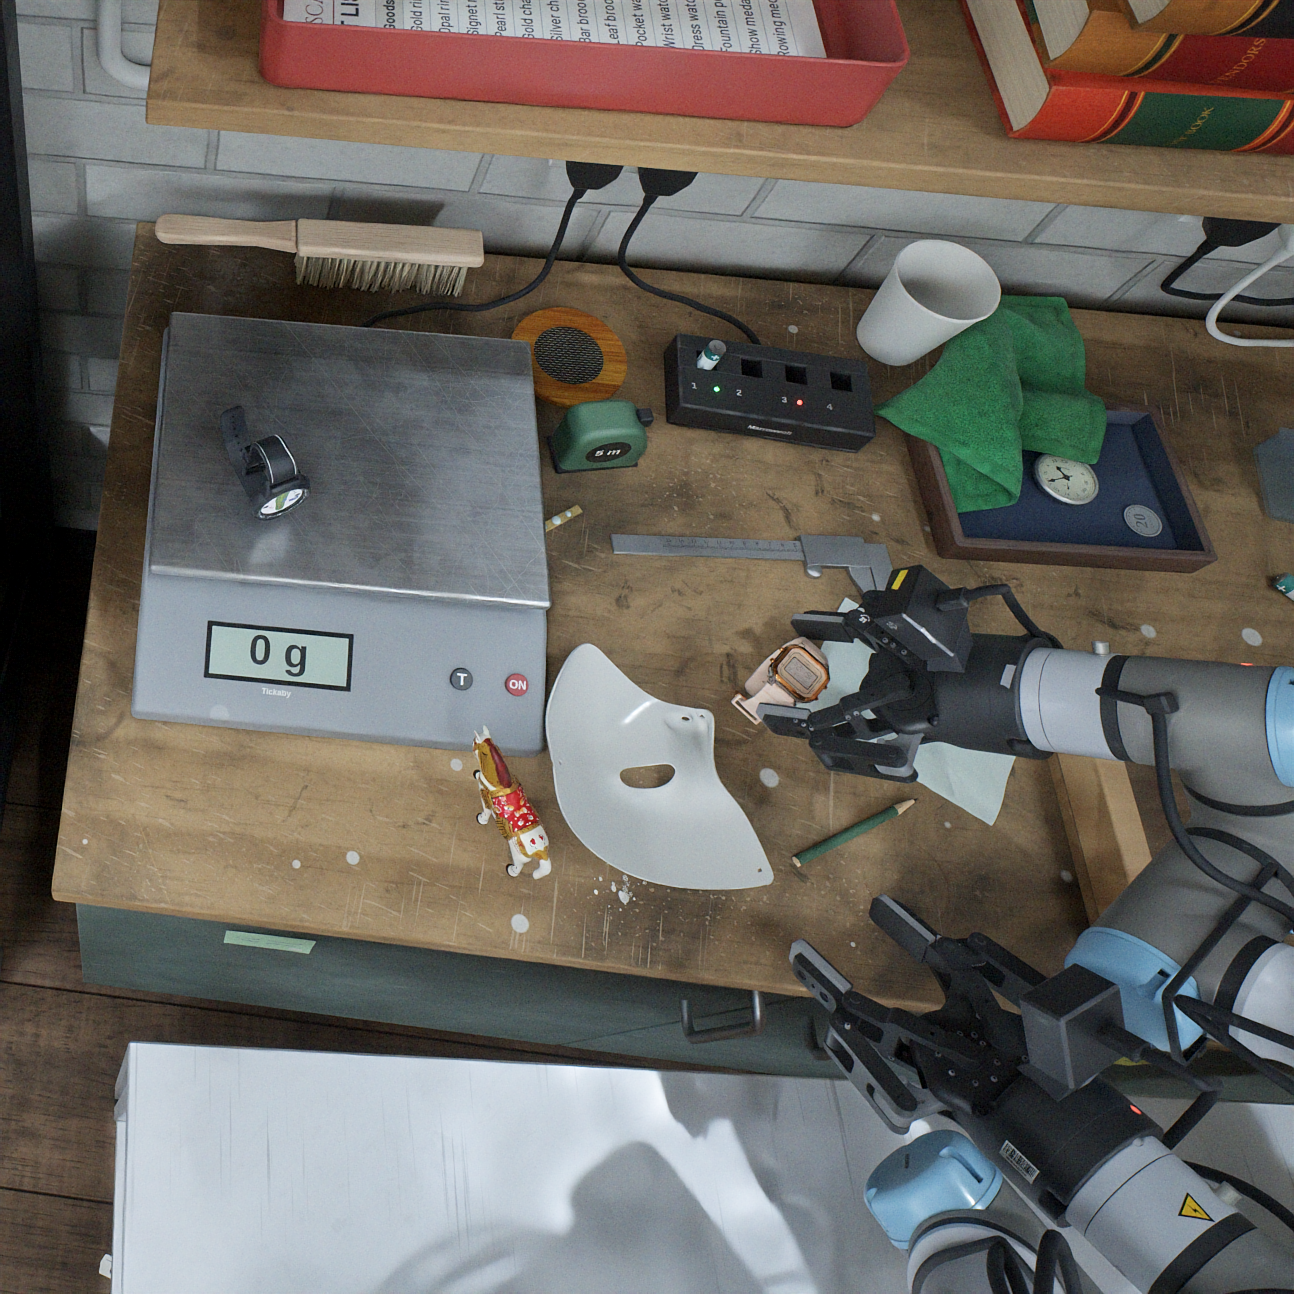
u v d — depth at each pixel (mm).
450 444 989
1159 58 629
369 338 1038
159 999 1687
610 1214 817
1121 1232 638
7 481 1612
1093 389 1108
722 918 897
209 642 949
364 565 939
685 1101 848
